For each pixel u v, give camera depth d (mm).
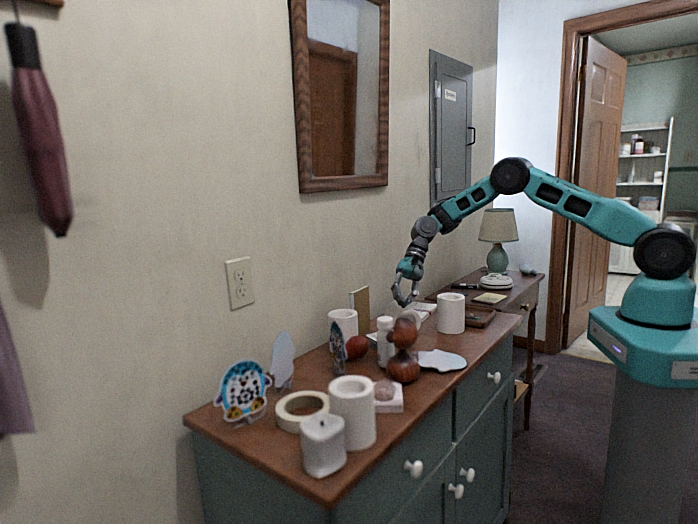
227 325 960
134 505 827
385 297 1479
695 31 3930
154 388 836
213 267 916
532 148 2732
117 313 765
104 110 714
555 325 2857
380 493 769
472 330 1232
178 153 826
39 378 678
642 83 4571
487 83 2002
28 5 618
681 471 1024
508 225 1837
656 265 950
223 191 916
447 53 1657
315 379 983
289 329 1119
